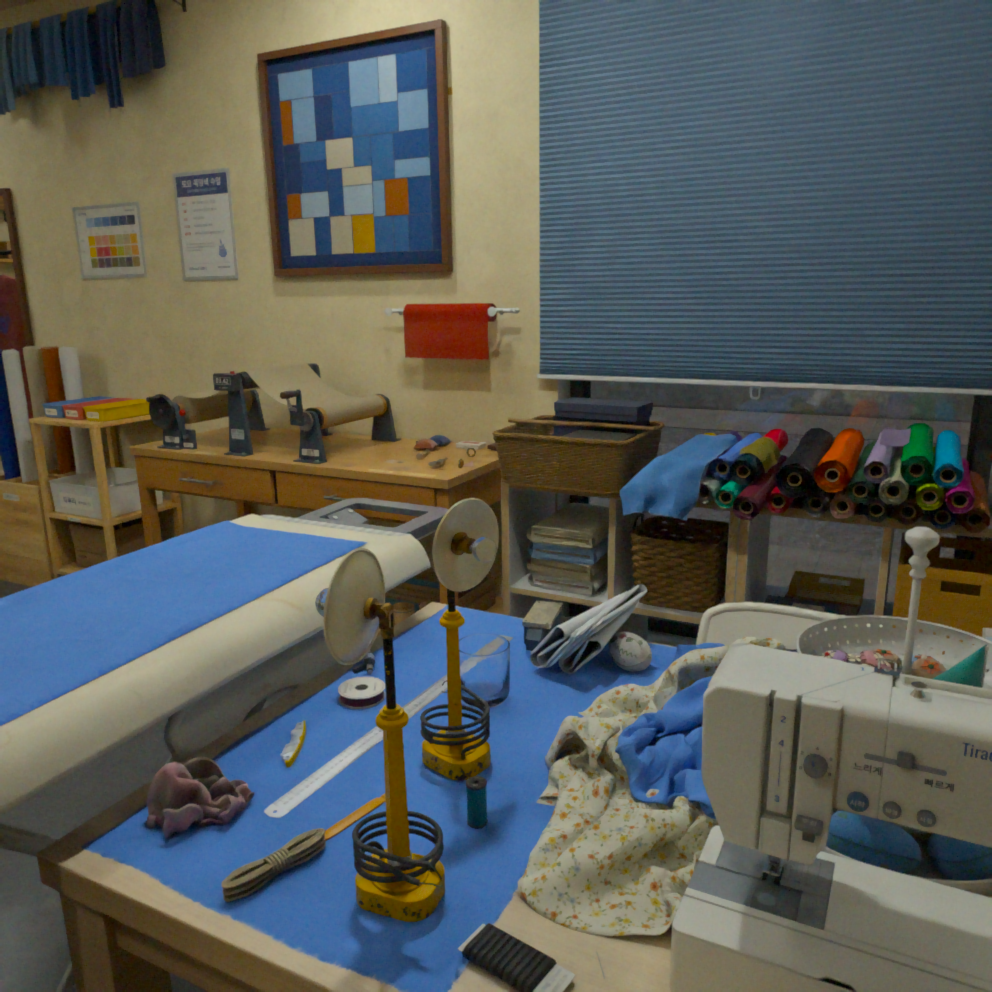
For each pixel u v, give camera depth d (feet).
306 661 4.850
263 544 5.271
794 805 2.333
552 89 8.871
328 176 10.504
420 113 9.718
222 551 5.142
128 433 13.418
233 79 10.887
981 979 2.224
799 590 8.373
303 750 3.858
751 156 8.140
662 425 8.871
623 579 8.820
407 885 2.833
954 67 7.216
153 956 3.102
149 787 3.591
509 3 8.984
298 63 10.328
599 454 8.028
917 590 3.032
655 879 2.913
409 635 5.127
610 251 8.989
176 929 2.847
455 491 8.746
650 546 8.333
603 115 8.689
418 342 10.064
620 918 2.770
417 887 2.838
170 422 10.213
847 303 8.034
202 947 2.799
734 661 2.499
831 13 7.547
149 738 8.644
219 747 3.899
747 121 8.081
